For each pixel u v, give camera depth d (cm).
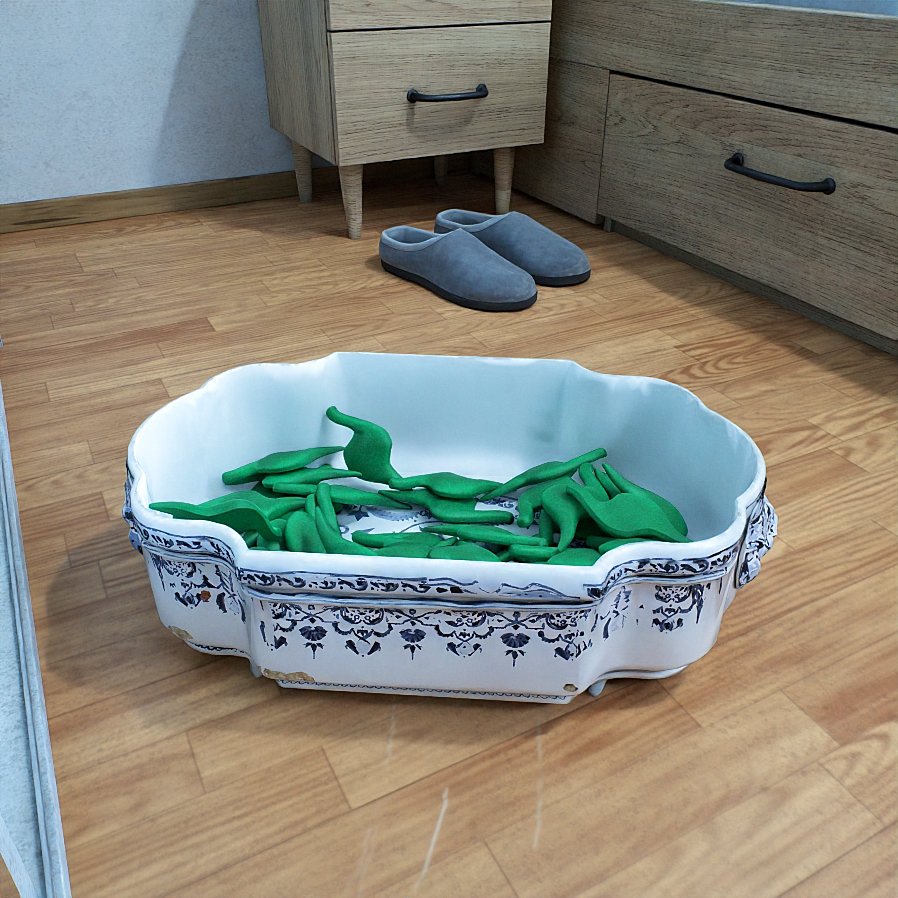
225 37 151.8
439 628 52.2
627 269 134.1
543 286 127.5
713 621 55.7
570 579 49.0
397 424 77.0
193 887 47.1
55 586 68.7
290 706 58.1
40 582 69.1
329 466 75.8
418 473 77.1
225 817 50.8
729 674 60.8
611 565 49.9
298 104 143.6
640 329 113.8
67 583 69.0
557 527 66.2
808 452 86.9
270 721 57.0
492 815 51.0
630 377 70.5
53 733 56.1
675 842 49.5
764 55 109.6
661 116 129.1
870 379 101.3
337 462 77.5
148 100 150.6
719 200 122.7
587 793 52.3
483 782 53.0
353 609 51.9
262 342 109.7
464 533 63.7
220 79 154.7
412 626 52.3
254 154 163.9
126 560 71.5
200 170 160.5
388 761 54.3
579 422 73.6
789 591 68.5
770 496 80.1
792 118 108.1
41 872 39.8
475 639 52.4
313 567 49.9
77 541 73.7
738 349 108.4
